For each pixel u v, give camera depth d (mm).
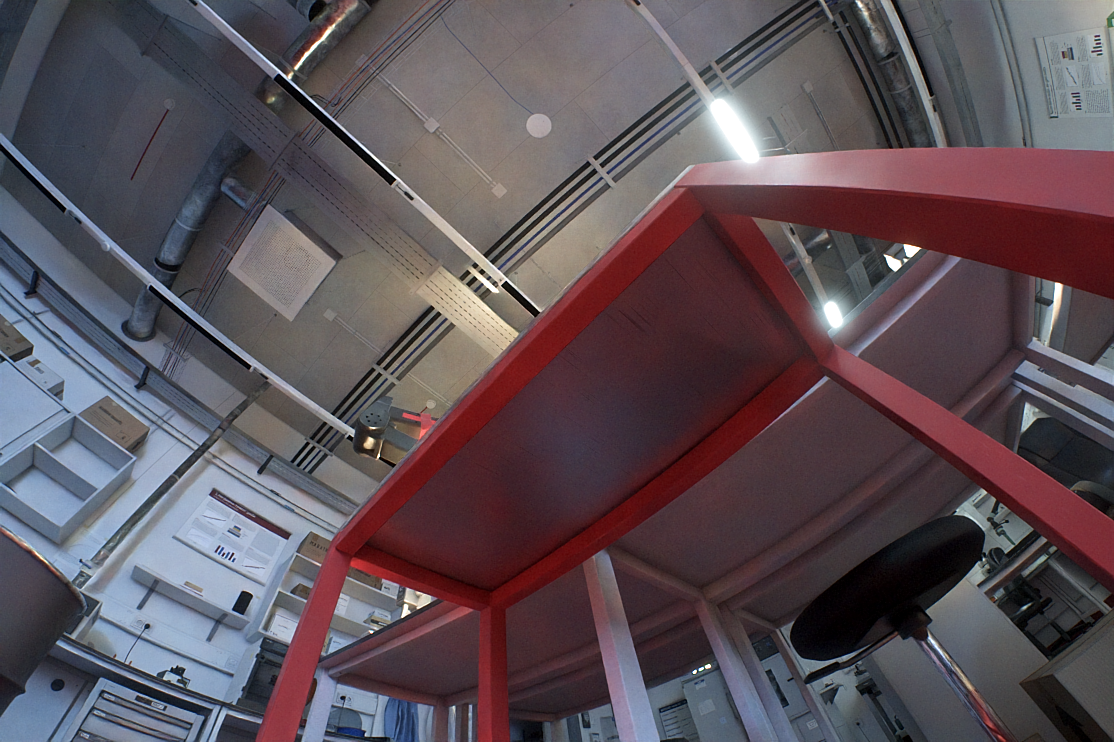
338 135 1936
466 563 626
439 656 955
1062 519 173
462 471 519
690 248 410
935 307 581
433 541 586
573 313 391
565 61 2550
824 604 376
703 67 2659
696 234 403
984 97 2380
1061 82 1645
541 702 1306
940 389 697
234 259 2261
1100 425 520
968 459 259
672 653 1169
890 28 2504
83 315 2133
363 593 2894
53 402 1626
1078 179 67
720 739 3059
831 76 2740
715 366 491
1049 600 1903
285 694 311
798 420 654
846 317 577
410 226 3012
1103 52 1214
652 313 442
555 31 2425
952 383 697
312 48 2010
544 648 988
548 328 395
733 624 915
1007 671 690
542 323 411
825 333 448
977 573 2814
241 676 1540
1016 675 663
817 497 796
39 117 1796
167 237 2385
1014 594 1973
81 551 1474
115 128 2079
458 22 2302
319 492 3309
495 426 489
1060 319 622
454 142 2748
